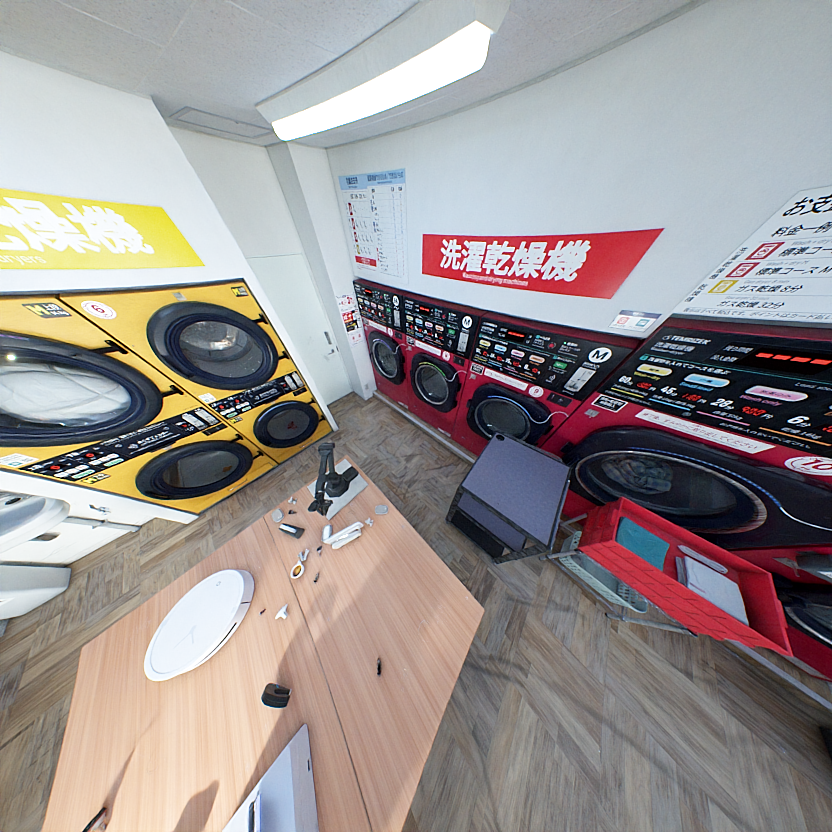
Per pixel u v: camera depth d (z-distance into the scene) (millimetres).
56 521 1636
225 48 718
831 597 1165
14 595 1774
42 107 1031
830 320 811
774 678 1546
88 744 980
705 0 715
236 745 929
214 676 1040
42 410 1403
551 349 1297
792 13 674
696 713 1452
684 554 1274
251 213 1896
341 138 1508
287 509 1522
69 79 1041
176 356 1505
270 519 1480
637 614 1701
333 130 1352
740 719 1456
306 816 798
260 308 1774
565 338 1220
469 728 1372
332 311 2557
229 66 803
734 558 1202
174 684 1041
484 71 826
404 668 1011
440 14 540
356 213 1857
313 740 918
